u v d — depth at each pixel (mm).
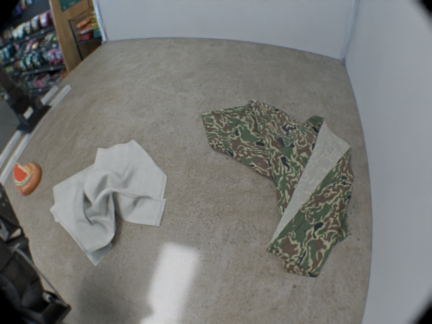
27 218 440
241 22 828
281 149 506
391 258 299
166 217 455
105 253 404
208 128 588
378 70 479
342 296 337
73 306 325
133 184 501
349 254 388
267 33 840
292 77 728
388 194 379
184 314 339
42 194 485
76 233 426
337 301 333
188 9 822
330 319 312
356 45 653
